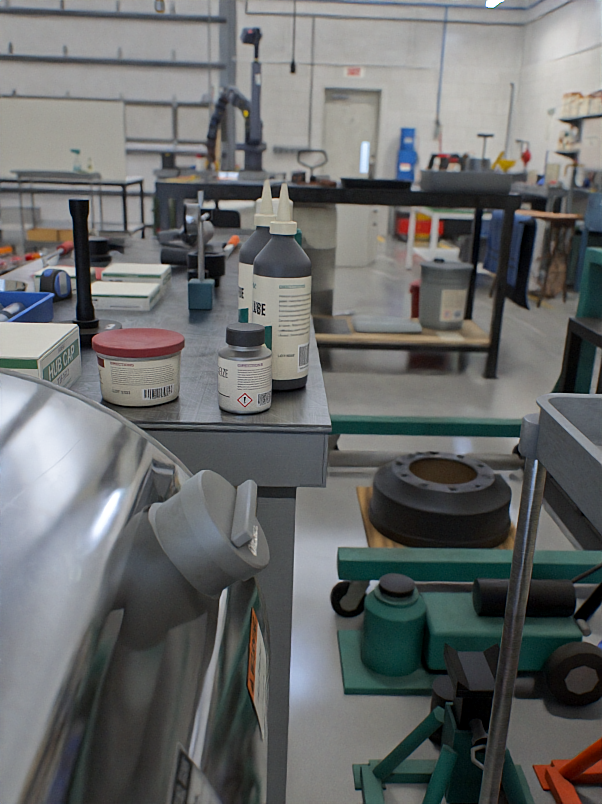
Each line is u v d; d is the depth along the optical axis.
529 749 1.551
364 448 3.118
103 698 0.423
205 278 1.704
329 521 2.485
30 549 0.479
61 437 0.629
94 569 0.507
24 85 10.838
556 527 2.500
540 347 4.931
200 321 1.439
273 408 0.964
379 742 1.555
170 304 1.587
